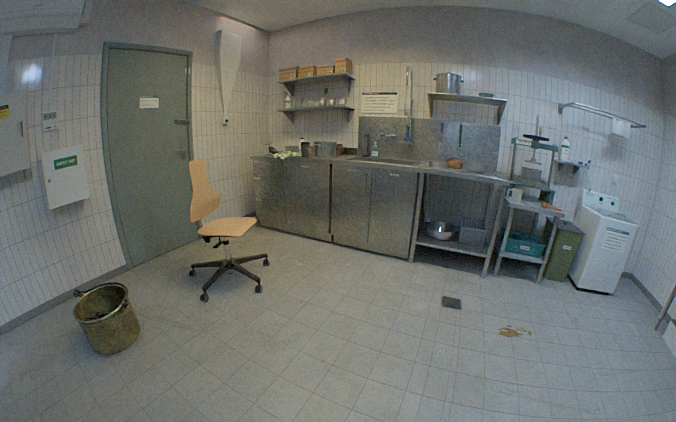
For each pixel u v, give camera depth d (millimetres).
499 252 1906
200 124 2340
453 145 2342
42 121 907
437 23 1981
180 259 2148
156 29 1532
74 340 959
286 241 2655
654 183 1245
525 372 991
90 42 1044
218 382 1004
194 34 1911
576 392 754
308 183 2482
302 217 2642
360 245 2496
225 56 2257
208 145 2503
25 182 886
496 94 1978
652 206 1312
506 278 1933
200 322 1395
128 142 1675
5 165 655
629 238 1235
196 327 1347
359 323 1492
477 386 979
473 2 1661
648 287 1240
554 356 1036
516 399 850
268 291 1784
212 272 1980
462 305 1626
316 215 2552
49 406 490
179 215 2335
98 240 1554
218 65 2269
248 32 2524
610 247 1361
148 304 1472
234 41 2283
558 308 1445
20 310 843
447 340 1316
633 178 1410
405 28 2145
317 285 1889
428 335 1370
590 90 1448
